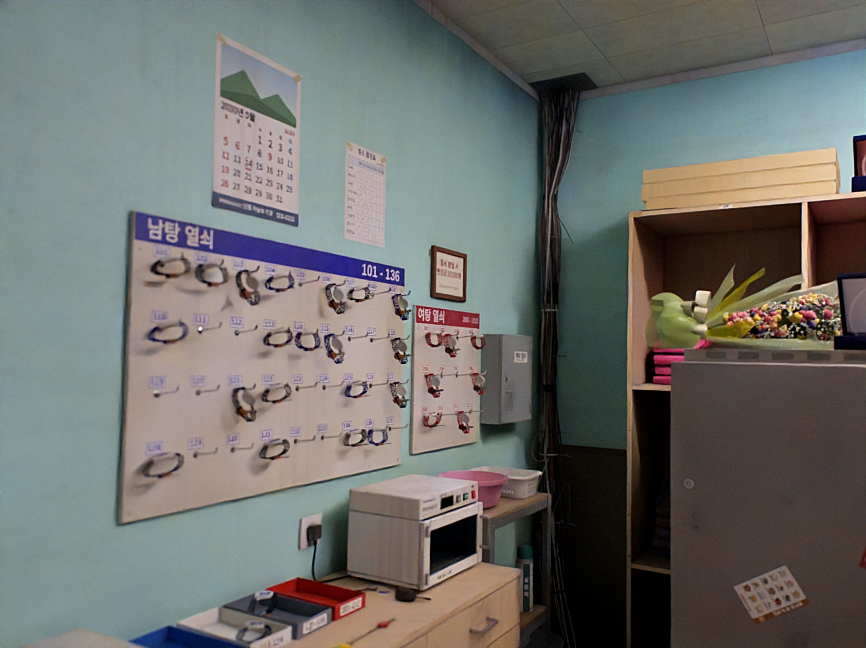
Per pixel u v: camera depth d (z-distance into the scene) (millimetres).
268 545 1895
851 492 1804
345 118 2183
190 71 1687
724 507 1947
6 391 1328
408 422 2472
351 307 2178
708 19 2713
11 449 1335
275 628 1622
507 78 3168
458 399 2744
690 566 1984
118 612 1522
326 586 1899
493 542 2347
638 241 2841
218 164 1754
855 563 1793
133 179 1555
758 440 1913
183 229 1647
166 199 1626
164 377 1600
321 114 2087
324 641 1612
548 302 3358
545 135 3510
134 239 1538
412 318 2495
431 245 2609
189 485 1658
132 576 1550
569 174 3438
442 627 1790
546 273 3362
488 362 2916
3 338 1324
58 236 1412
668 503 2857
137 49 1567
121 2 1536
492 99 3040
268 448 1874
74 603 1439
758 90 3036
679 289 3142
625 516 3226
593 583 3286
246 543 1829
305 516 2019
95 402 1476
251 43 1854
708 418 1978
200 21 1714
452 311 2708
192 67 1692
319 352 2050
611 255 3316
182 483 1641
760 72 3036
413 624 1722
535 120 3433
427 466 2577
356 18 2234
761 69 3035
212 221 1738
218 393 1732
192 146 1690
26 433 1358
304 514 2015
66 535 1425
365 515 2034
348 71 2197
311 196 2047
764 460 1904
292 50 1985
